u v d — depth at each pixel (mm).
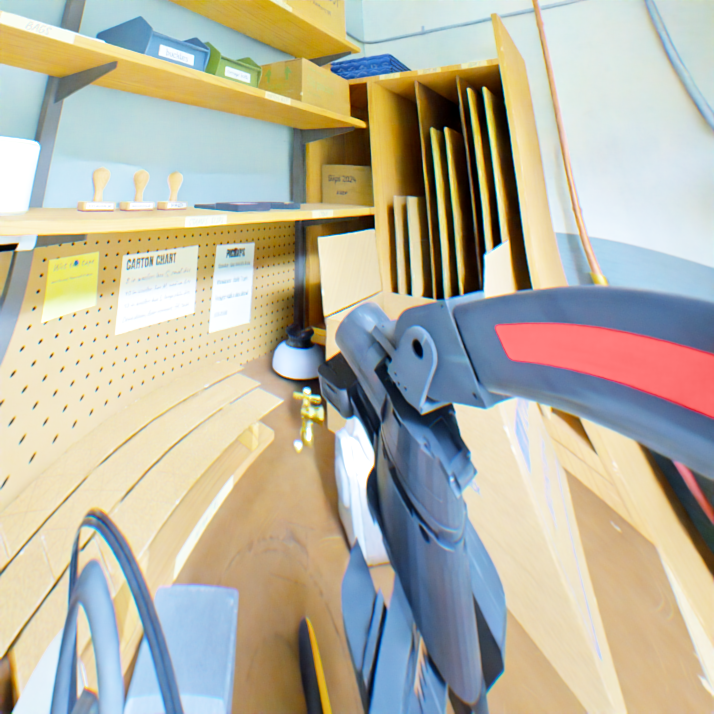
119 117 924
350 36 1968
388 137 1363
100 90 901
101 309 766
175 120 1045
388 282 1163
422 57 1886
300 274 1235
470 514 651
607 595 703
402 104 1529
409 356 326
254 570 592
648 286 1244
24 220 489
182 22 1129
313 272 1307
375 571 609
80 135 847
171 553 597
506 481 633
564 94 1481
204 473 669
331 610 577
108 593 349
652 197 1271
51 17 847
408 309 345
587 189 1356
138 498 612
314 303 1279
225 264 1033
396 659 345
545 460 749
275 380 932
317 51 1376
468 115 1237
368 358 368
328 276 891
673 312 231
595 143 1378
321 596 583
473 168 1164
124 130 928
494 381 284
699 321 227
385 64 1396
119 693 326
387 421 346
